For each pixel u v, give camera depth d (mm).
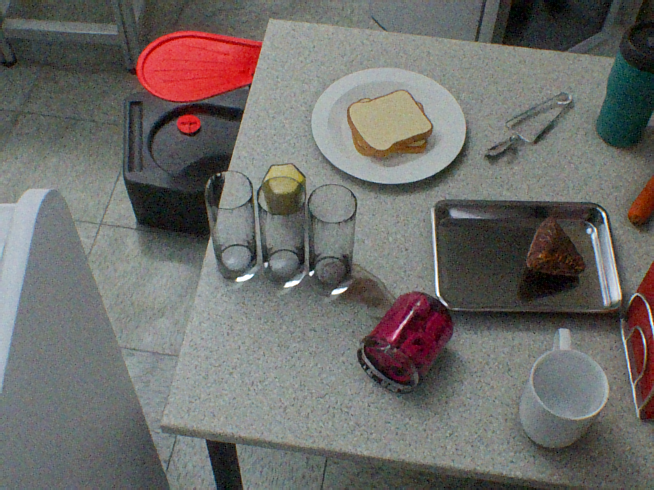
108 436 907
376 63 1392
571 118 1336
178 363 1097
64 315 745
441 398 1077
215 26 2507
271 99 1345
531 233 1216
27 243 655
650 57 1161
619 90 1224
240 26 2509
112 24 2302
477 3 2097
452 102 1327
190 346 1110
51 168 2211
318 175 1266
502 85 1371
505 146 1273
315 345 1114
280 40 1417
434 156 1272
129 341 1947
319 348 1112
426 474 1793
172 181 1979
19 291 632
